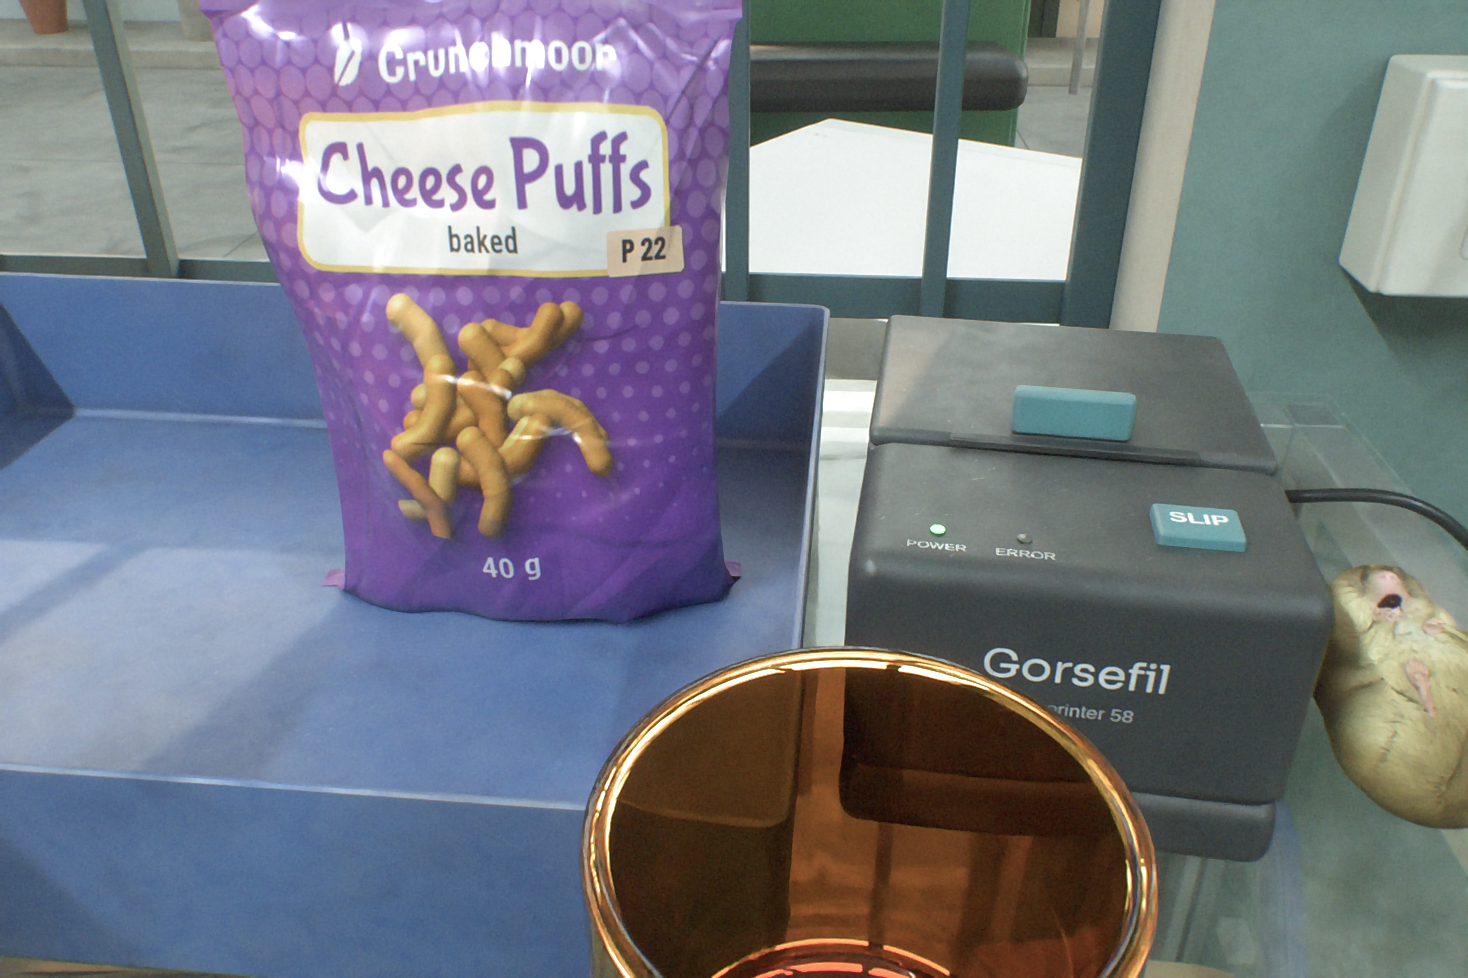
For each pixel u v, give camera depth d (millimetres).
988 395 341
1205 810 286
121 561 406
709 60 312
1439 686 299
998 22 2945
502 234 314
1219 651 263
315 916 251
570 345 328
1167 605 260
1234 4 470
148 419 499
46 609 382
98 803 239
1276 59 479
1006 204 1271
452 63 298
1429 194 457
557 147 301
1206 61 481
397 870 241
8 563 405
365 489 363
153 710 340
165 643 367
